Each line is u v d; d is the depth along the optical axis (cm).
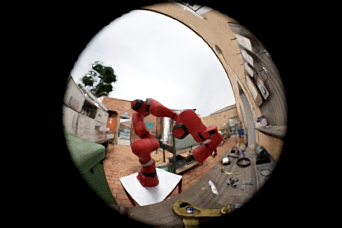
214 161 140.3
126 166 100.7
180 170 103.0
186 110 27.8
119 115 325.0
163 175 38.9
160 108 38.5
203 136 24.1
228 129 462.7
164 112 40.9
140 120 41.7
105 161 70.9
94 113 66.3
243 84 48.1
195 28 29.3
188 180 81.1
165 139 410.0
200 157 22.9
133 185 18.2
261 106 17.6
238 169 14.6
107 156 98.8
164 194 16.9
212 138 26.3
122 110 345.4
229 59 43.1
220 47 36.7
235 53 19.9
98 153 11.3
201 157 22.9
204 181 17.6
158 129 476.2
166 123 452.8
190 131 27.5
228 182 9.5
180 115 29.2
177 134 30.1
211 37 29.2
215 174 20.4
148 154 30.2
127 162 123.1
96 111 71.1
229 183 8.5
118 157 130.1
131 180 22.4
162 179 32.9
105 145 108.2
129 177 24.8
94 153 8.3
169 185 26.2
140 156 26.6
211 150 24.2
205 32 26.0
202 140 24.0
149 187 21.2
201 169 115.9
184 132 27.4
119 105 336.2
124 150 215.2
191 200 7.6
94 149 9.6
